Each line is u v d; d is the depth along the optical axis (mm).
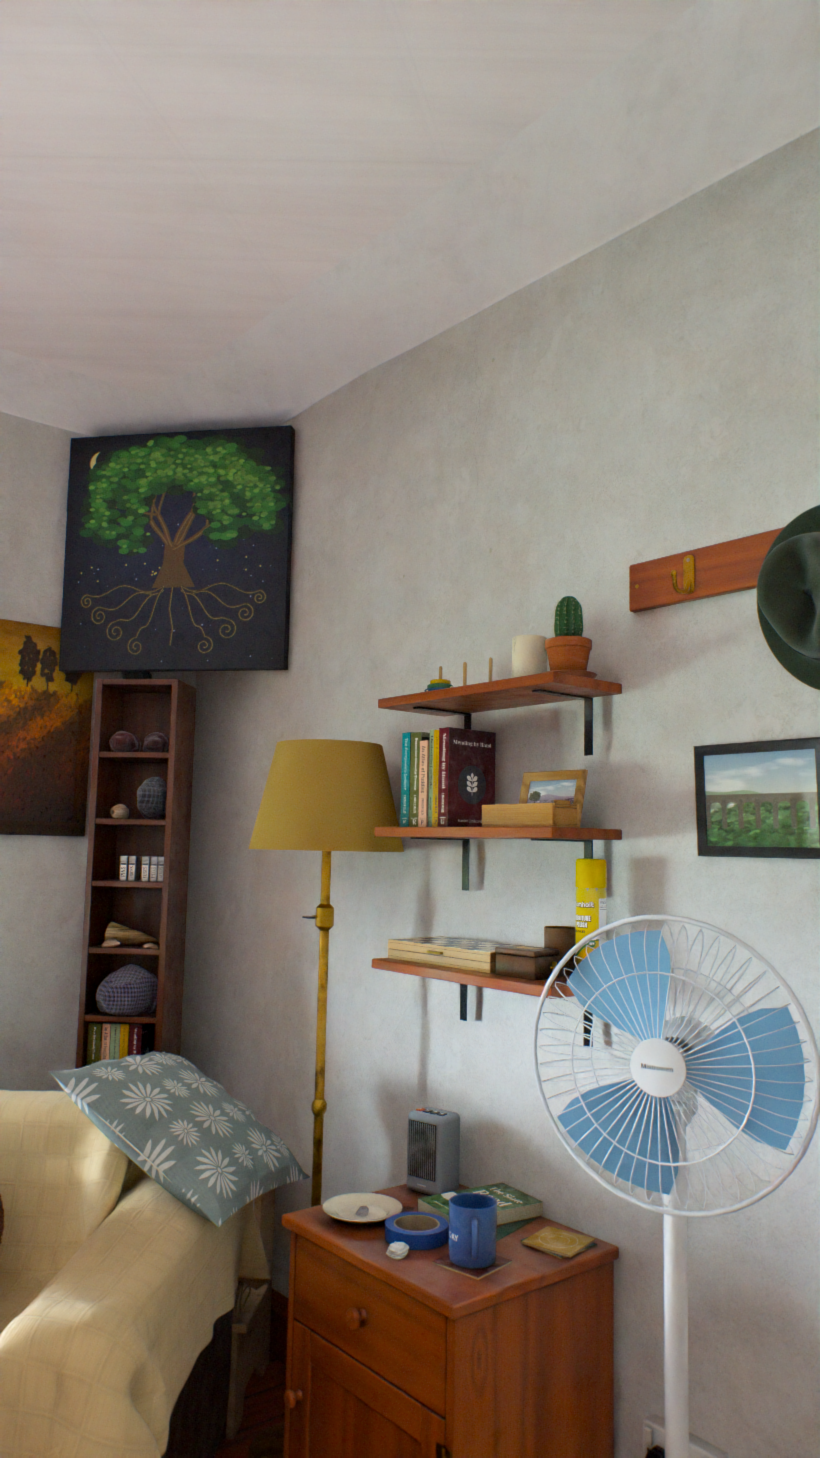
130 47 1605
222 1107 2113
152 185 1942
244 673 3028
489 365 2298
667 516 1879
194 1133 1958
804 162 1722
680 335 1892
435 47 1592
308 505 2834
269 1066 2743
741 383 1781
